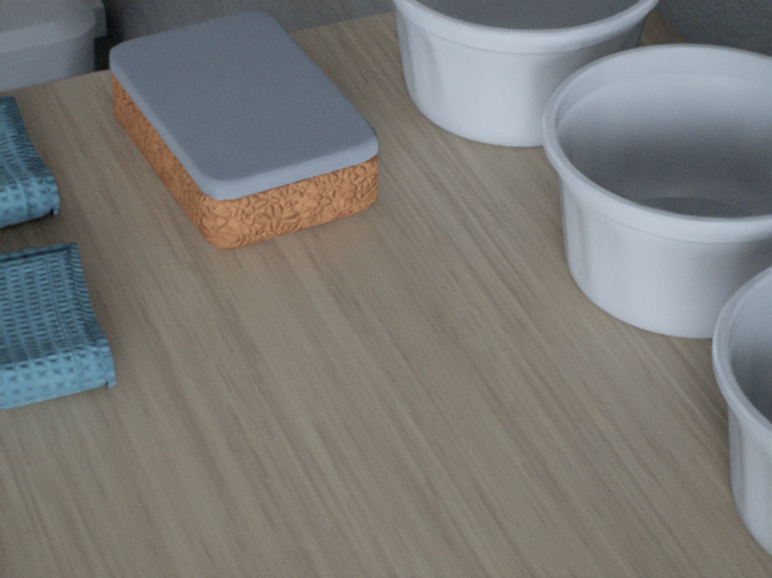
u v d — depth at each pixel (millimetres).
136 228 724
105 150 761
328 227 725
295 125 721
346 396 656
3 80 1726
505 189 744
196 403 653
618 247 664
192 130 718
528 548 604
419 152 762
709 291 664
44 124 774
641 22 754
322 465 631
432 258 712
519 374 665
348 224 727
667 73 720
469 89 751
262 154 707
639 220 643
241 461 632
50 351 646
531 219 730
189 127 720
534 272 706
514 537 608
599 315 689
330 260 711
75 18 1733
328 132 718
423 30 745
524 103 748
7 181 717
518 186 746
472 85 748
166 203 736
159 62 752
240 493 621
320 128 720
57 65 1737
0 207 713
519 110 751
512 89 745
